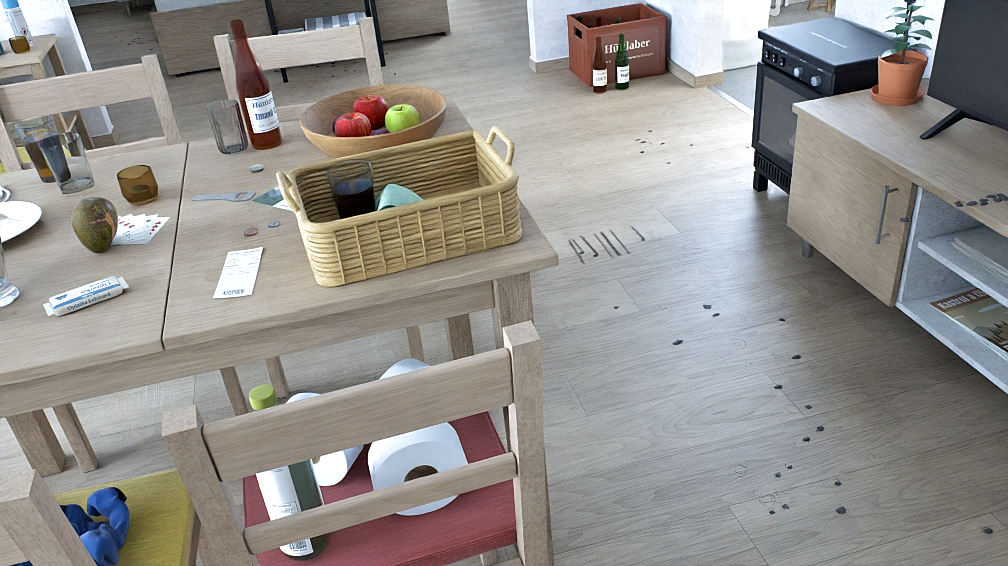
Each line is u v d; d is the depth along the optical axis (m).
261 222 1.509
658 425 2.065
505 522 1.237
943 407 2.036
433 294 1.358
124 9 6.512
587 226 2.954
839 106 2.377
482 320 2.516
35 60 3.387
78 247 1.486
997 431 1.955
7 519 0.822
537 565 1.218
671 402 2.133
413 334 2.236
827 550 1.714
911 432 1.974
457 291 1.367
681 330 2.388
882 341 2.269
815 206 2.458
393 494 1.045
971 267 1.996
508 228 1.348
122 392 2.370
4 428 2.280
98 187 1.705
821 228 2.452
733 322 2.399
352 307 1.273
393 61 4.803
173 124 2.160
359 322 1.347
